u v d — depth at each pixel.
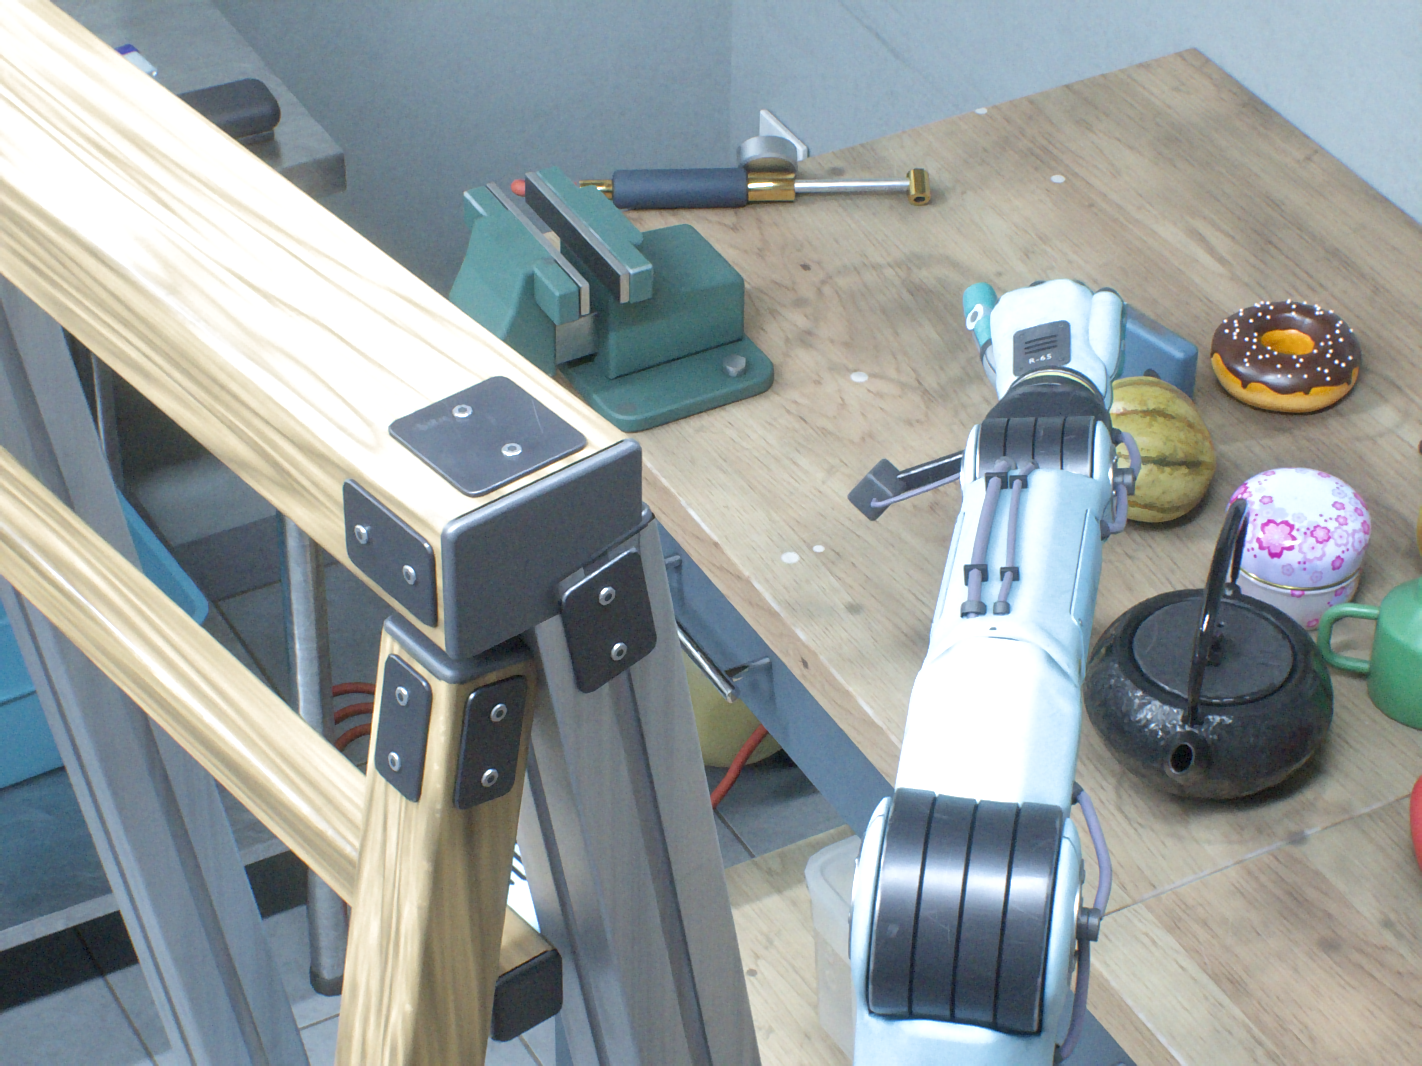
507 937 1.201
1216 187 2.750
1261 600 2.229
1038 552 1.839
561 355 2.505
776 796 3.518
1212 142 2.800
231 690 1.297
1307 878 2.154
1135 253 2.677
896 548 2.398
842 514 2.426
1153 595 2.362
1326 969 2.095
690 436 2.493
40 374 1.457
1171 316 2.614
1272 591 2.308
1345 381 2.509
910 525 2.418
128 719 1.588
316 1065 3.231
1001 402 2.043
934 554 2.393
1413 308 2.626
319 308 1.105
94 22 2.883
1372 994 2.079
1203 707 2.148
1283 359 2.502
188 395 1.122
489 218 2.475
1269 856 2.169
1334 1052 2.043
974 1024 1.670
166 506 3.641
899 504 2.435
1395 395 2.541
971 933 1.632
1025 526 1.865
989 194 2.738
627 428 2.491
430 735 1.076
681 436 2.493
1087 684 2.202
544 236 2.458
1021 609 1.783
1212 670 2.176
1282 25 2.801
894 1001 1.658
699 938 1.198
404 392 1.072
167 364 1.125
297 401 1.069
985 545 1.838
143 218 1.143
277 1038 1.765
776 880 3.138
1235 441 2.496
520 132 3.598
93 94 1.202
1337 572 2.297
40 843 3.128
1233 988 2.082
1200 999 2.074
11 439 1.464
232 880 1.686
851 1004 3.021
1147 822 2.191
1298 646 2.194
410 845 1.101
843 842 3.176
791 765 3.550
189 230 1.138
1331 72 2.762
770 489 2.447
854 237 2.690
